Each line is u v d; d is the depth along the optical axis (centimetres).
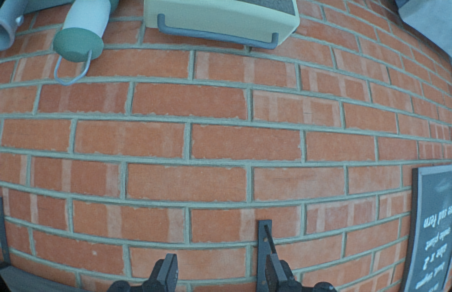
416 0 43.6
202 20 33.6
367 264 43.0
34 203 30.9
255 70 44.2
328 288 10.8
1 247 25.7
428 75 61.5
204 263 36.4
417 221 45.6
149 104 38.9
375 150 48.4
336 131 46.4
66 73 36.1
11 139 31.2
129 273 33.5
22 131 32.2
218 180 39.3
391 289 43.8
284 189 41.5
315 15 50.9
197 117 40.4
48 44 35.8
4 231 26.9
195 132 39.8
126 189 35.9
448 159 58.0
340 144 45.8
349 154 46.0
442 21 44.0
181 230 36.6
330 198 43.7
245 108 42.4
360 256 43.1
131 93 38.8
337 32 51.6
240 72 43.4
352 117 47.7
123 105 37.9
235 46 44.2
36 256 28.9
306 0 51.9
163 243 35.9
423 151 53.2
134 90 38.7
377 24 57.7
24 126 32.5
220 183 39.3
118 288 10.4
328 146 45.0
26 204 30.4
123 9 40.6
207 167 39.3
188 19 33.2
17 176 30.7
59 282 29.1
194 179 38.5
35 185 31.6
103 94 37.4
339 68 49.3
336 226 42.7
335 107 47.0
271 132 42.8
